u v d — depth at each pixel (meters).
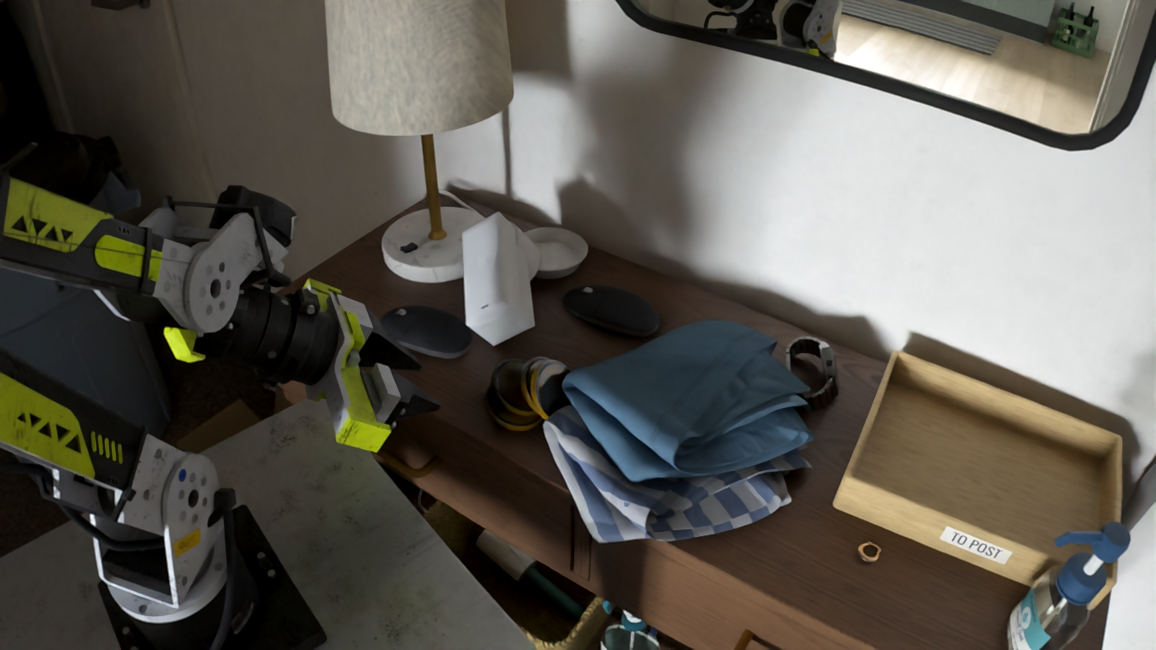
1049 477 0.627
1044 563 0.523
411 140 1.038
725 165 0.774
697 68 0.731
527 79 0.862
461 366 0.748
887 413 0.695
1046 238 0.609
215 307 0.436
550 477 0.642
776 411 0.667
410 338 0.753
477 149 0.973
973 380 0.677
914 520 0.574
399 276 0.865
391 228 0.904
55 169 1.256
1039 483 0.622
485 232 0.792
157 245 0.374
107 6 1.238
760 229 0.792
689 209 0.832
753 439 0.641
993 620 0.523
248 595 0.481
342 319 0.552
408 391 0.558
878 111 0.646
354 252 0.903
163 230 0.464
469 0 0.656
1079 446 0.643
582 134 0.861
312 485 0.607
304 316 0.518
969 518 0.596
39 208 0.281
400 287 0.848
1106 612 0.517
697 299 0.837
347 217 1.237
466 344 0.758
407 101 0.684
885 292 0.742
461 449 0.705
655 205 0.856
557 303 0.828
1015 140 0.583
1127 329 0.599
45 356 1.300
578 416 0.665
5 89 1.759
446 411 0.700
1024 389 0.698
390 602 0.526
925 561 0.570
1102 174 0.548
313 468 0.621
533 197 0.961
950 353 0.732
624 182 0.864
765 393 0.676
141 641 0.467
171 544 0.407
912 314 0.736
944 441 0.666
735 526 0.591
